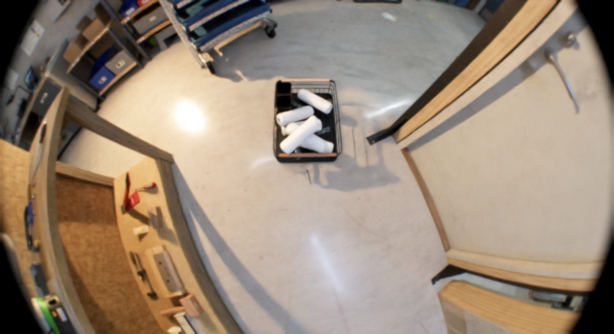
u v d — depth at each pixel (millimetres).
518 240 421
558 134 198
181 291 696
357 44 1346
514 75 305
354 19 1447
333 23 1412
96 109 1129
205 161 1069
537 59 189
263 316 851
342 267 945
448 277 845
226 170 1060
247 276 914
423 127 836
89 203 588
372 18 1472
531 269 296
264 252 955
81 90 841
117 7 710
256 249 957
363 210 1027
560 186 210
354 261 954
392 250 971
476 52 391
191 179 1038
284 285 910
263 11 1032
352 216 1018
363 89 1226
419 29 1491
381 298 893
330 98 1156
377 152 1114
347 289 911
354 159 1099
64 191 405
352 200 1040
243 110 1158
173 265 759
